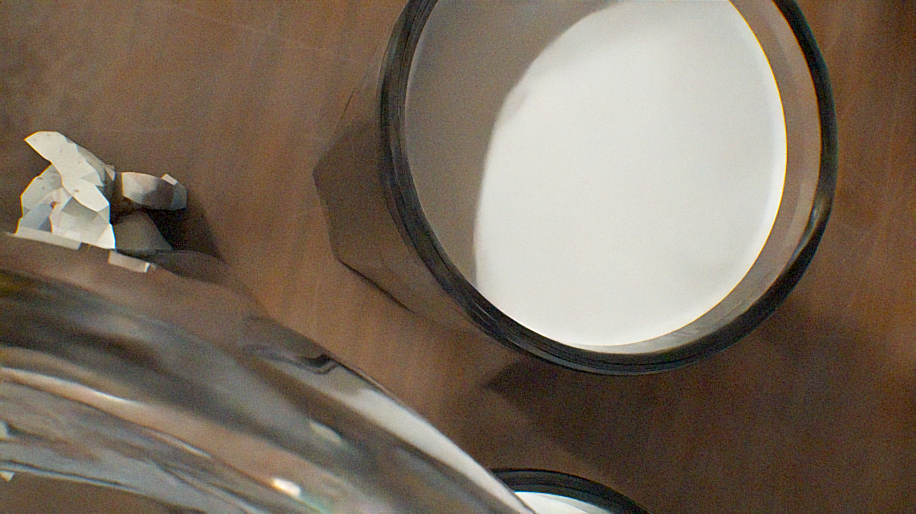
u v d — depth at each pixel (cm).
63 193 28.6
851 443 36.5
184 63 31.9
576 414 34.2
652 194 23.9
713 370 35.4
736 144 24.4
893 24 37.5
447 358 33.4
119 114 31.4
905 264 37.2
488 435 33.6
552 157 23.4
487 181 23.1
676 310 23.9
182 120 31.8
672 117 24.1
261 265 32.2
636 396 34.7
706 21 24.4
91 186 28.1
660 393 34.9
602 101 23.7
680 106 24.1
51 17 31.0
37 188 29.7
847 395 36.5
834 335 36.5
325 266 32.6
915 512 37.0
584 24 23.7
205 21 32.1
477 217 23.0
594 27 23.7
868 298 36.8
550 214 23.4
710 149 24.3
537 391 34.0
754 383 35.7
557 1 23.6
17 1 30.8
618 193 23.7
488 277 23.0
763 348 35.8
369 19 33.2
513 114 23.2
